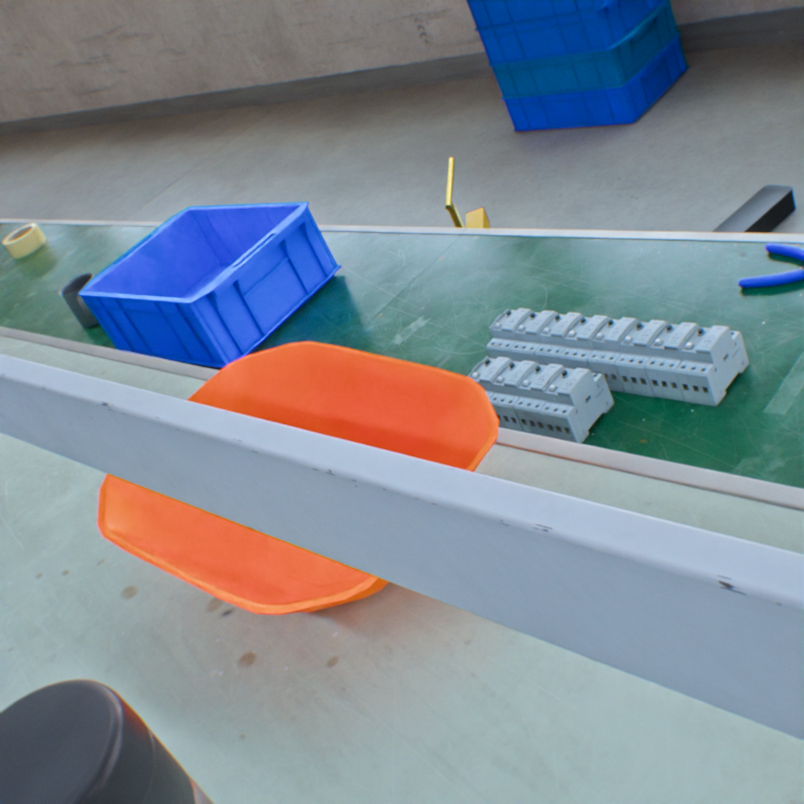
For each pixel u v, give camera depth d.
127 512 0.693
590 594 0.226
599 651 0.241
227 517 0.355
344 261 1.939
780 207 2.856
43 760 0.311
